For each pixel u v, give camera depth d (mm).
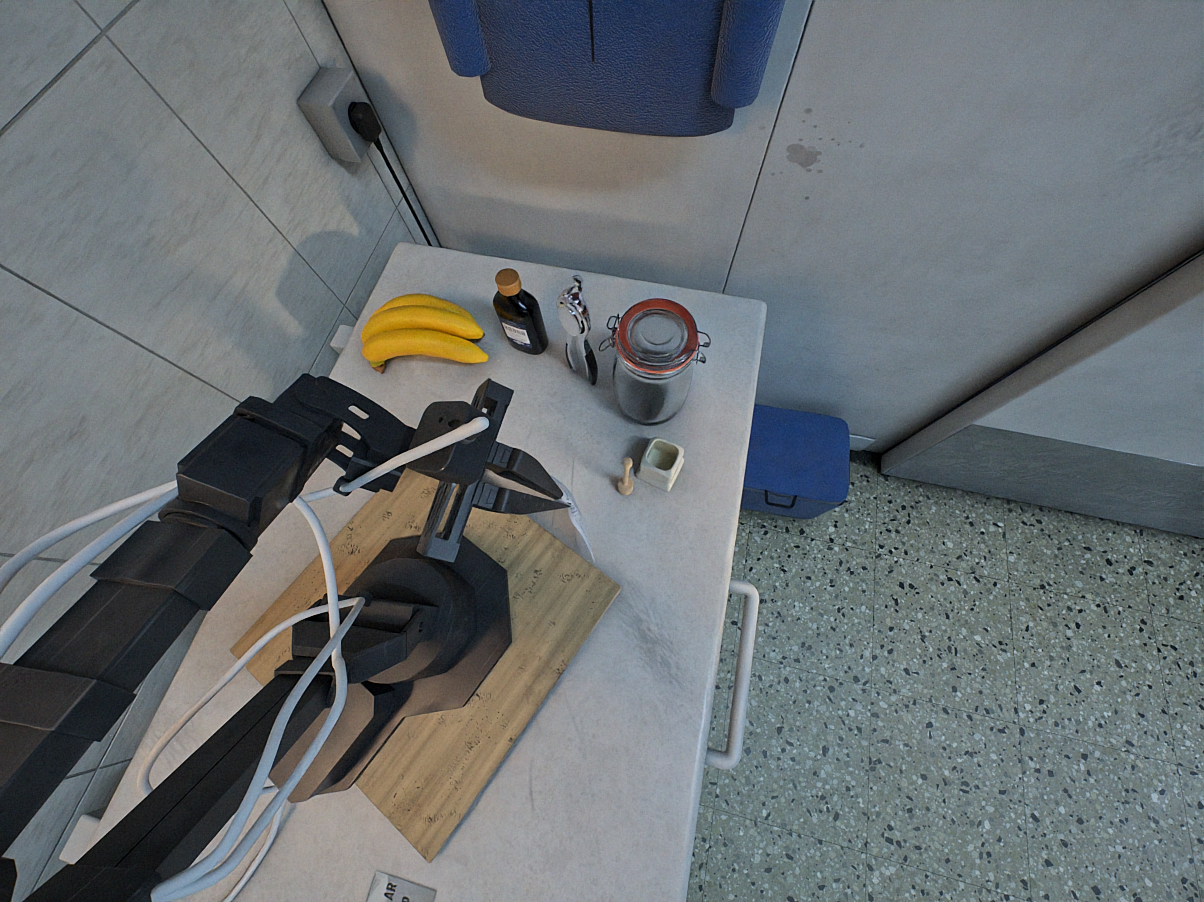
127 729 588
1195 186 604
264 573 574
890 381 1141
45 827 520
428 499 584
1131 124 559
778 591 1368
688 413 633
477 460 265
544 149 774
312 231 708
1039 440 1089
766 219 799
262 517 251
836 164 685
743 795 1189
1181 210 634
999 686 1258
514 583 543
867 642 1309
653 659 523
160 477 564
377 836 472
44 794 169
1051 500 1362
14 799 161
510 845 466
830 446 1246
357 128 682
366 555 561
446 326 614
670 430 625
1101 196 641
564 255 998
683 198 799
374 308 718
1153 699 1234
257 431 245
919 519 1430
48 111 407
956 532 1411
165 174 503
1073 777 1179
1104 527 1401
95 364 477
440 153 830
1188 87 517
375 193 824
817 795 1184
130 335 502
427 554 329
